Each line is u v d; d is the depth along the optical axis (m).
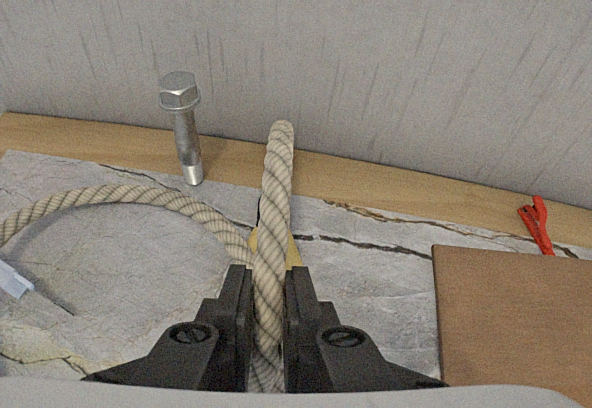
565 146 0.204
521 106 0.189
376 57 0.183
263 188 0.126
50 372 0.150
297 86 0.206
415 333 0.180
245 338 0.090
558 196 0.240
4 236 0.164
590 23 0.141
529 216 0.227
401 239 0.211
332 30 0.174
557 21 0.145
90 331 0.164
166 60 0.201
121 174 0.219
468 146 0.221
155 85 0.217
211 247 0.197
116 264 0.186
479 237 0.216
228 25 0.179
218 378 0.077
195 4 0.170
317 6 0.165
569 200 0.242
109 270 0.183
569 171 0.219
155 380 0.059
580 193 0.234
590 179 0.221
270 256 0.114
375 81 0.195
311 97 0.211
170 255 0.192
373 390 0.060
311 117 0.223
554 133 0.198
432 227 0.217
